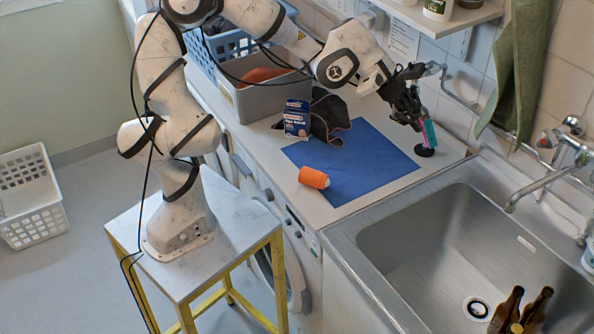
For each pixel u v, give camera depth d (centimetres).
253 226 147.4
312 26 220.9
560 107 127.2
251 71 177.7
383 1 134.1
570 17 115.9
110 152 301.3
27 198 273.9
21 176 275.6
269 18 119.4
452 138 157.7
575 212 133.3
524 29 119.0
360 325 139.2
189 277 134.7
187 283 133.3
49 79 259.6
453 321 144.6
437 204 150.2
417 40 164.3
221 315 218.6
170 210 137.2
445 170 151.5
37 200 272.5
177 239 138.5
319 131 162.8
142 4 204.4
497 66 125.6
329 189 147.2
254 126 170.3
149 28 115.0
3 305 225.0
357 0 185.1
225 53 175.2
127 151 120.8
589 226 128.7
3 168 274.6
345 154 158.3
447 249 163.6
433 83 165.8
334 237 134.0
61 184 281.9
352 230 135.6
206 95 184.6
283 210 159.6
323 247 135.3
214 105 179.8
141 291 171.8
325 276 149.1
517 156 145.8
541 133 120.5
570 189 133.9
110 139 299.3
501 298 149.7
